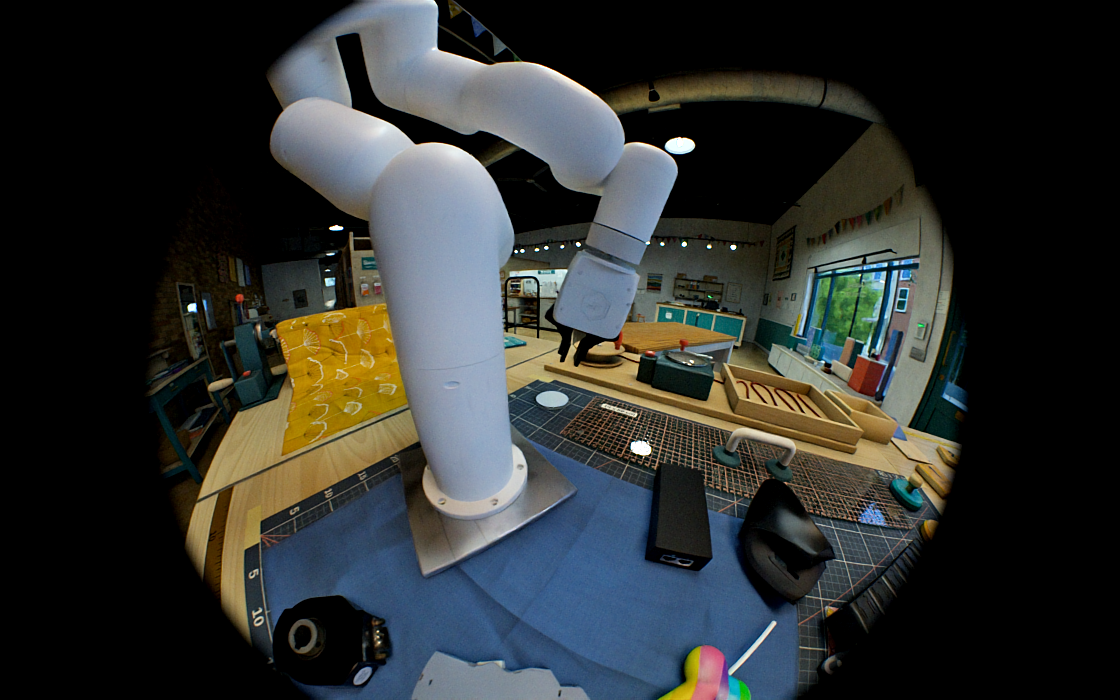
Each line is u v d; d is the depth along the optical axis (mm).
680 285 6893
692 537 137
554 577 136
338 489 176
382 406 366
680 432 327
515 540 167
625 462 270
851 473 163
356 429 291
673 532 145
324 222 4626
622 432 333
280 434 226
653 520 171
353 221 5385
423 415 147
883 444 183
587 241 239
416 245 101
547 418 368
